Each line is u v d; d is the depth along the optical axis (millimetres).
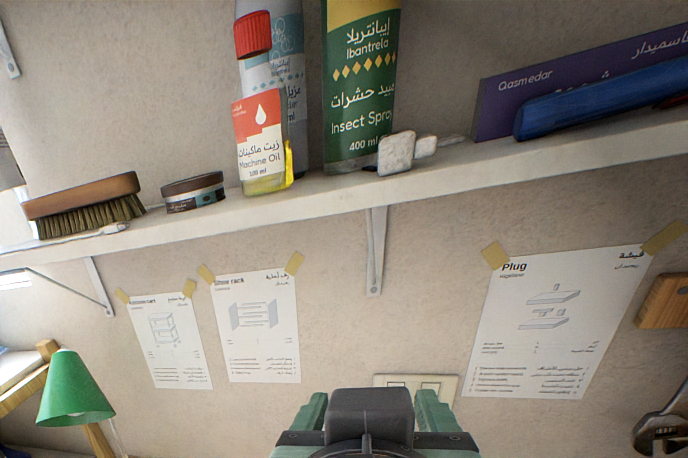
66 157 589
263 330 656
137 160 552
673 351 463
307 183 384
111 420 883
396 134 291
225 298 644
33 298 817
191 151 518
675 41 270
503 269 473
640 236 409
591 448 578
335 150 371
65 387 660
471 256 477
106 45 477
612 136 238
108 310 752
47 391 667
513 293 485
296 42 361
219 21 423
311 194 321
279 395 737
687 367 468
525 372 542
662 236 402
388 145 292
